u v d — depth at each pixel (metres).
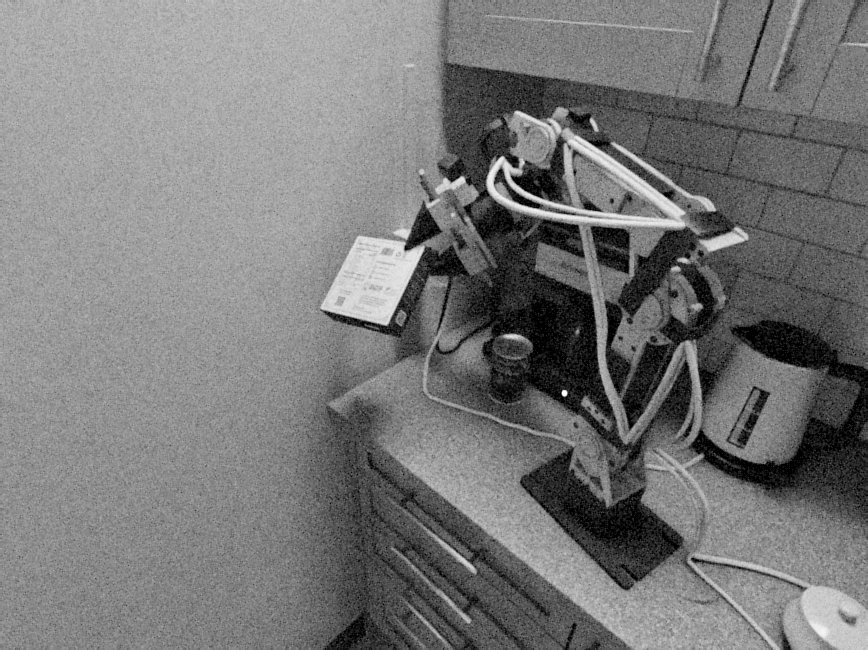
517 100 1.048
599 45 0.665
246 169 0.686
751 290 0.955
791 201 0.860
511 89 1.021
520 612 0.840
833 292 0.868
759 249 0.920
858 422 0.780
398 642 1.296
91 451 0.682
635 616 0.649
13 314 0.558
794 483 0.835
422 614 1.030
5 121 0.492
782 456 0.817
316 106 0.724
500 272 1.262
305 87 0.701
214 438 0.822
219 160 0.655
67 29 0.499
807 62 0.530
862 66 0.503
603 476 0.682
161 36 0.557
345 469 1.113
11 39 0.473
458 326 1.219
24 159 0.513
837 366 0.764
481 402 0.974
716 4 0.529
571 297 0.877
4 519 0.635
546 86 1.092
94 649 0.812
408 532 1.035
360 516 1.158
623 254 0.781
